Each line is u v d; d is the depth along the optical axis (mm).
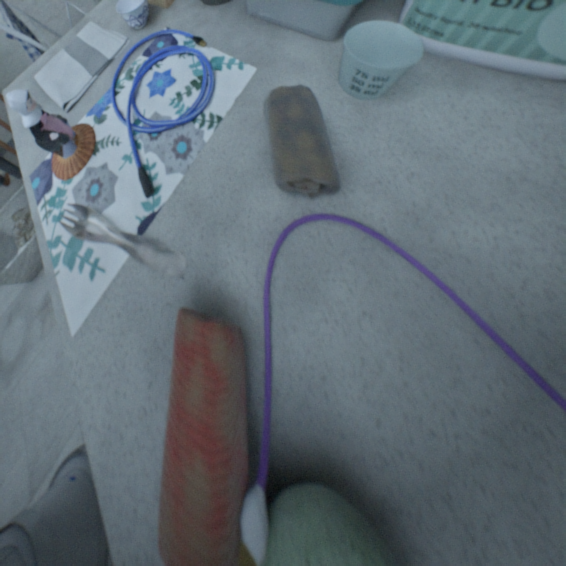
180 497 115
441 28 223
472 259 157
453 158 190
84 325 216
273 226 208
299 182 189
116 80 417
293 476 135
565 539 103
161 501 119
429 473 122
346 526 101
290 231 198
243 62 332
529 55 193
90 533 350
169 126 305
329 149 190
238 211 225
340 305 166
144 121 323
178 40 418
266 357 161
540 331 133
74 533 331
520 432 119
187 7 473
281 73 299
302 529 104
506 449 118
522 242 154
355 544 97
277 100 224
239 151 259
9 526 313
